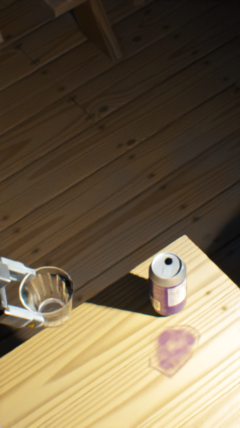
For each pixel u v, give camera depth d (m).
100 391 2.086
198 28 3.847
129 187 3.487
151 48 3.804
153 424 2.044
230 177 3.493
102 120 3.639
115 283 2.215
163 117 3.636
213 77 3.722
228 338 2.137
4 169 3.545
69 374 2.108
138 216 3.426
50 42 3.839
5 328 3.229
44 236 3.399
